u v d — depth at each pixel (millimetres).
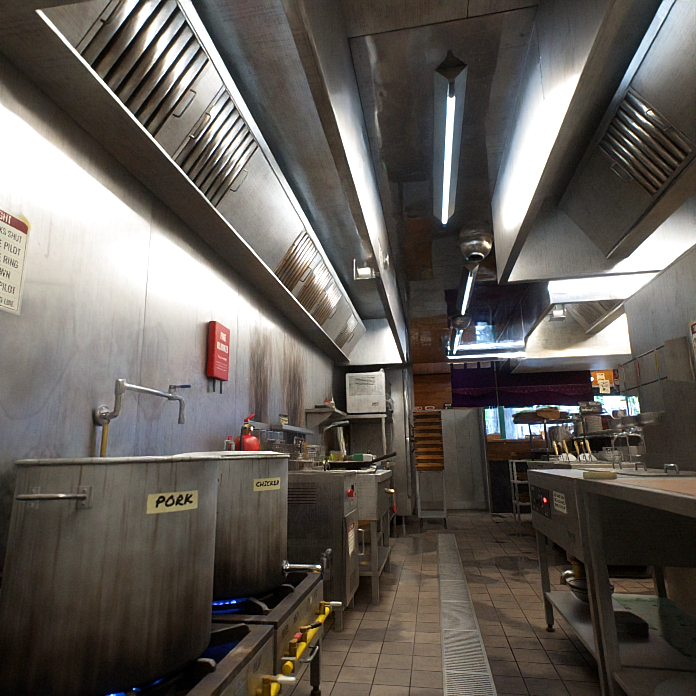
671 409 2320
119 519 1003
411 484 6202
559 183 2897
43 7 1130
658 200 2246
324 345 4788
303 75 2043
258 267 2789
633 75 1958
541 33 1736
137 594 993
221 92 1883
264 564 1619
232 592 1544
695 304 2071
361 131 2177
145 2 1462
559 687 1903
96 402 1599
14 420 1288
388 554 3593
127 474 1025
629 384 2660
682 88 1817
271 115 2274
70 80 1411
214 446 2437
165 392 1888
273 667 1378
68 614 950
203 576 1132
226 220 2332
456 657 2179
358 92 2139
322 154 2570
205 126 1859
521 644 2320
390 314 3579
